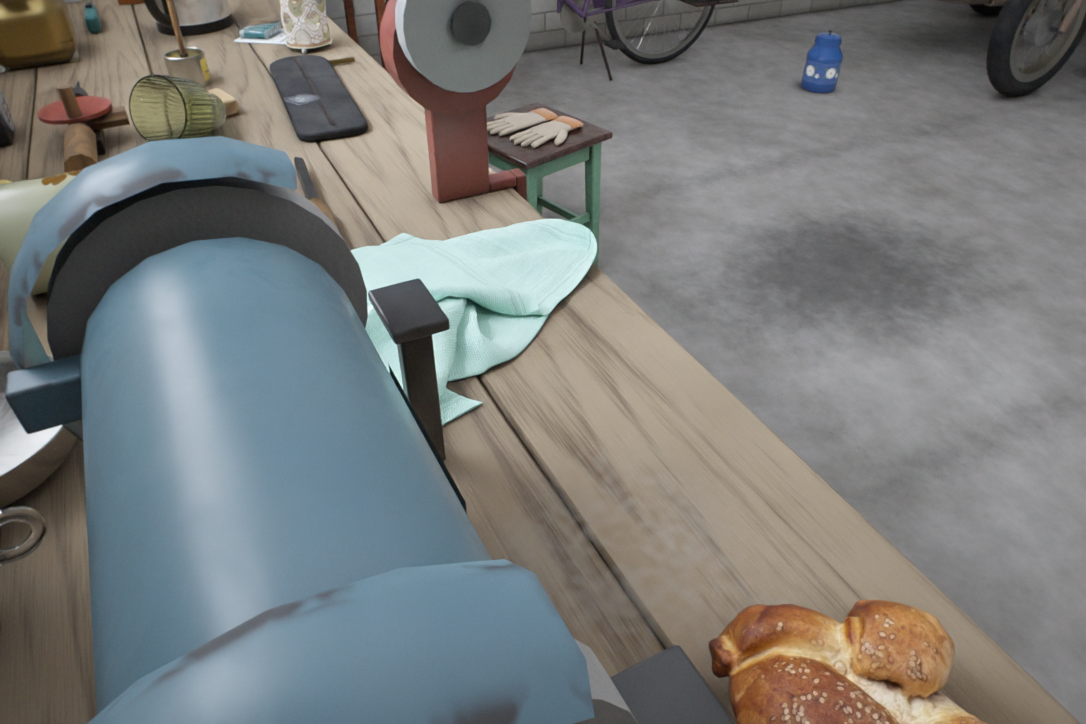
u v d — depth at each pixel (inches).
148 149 12.80
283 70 44.02
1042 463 67.60
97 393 10.82
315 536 7.82
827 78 141.96
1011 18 129.56
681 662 10.21
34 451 19.59
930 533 61.41
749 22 183.62
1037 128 131.28
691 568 17.42
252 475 8.42
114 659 7.63
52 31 45.29
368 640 5.71
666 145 123.51
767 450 20.42
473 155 31.10
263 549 7.65
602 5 146.95
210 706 5.34
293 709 5.21
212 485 8.39
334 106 39.35
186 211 13.16
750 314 85.80
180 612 7.36
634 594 16.93
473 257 27.40
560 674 6.00
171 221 13.14
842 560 17.60
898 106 138.86
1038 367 78.48
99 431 10.22
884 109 137.54
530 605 6.48
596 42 169.16
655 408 21.73
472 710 5.46
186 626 7.21
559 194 109.29
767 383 76.29
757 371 77.79
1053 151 123.35
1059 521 62.35
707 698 9.81
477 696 5.53
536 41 162.67
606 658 15.66
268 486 8.30
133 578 7.99
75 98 34.41
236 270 11.94
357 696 5.34
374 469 9.00
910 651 13.15
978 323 84.66
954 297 88.79
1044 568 58.66
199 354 10.20
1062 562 59.09
